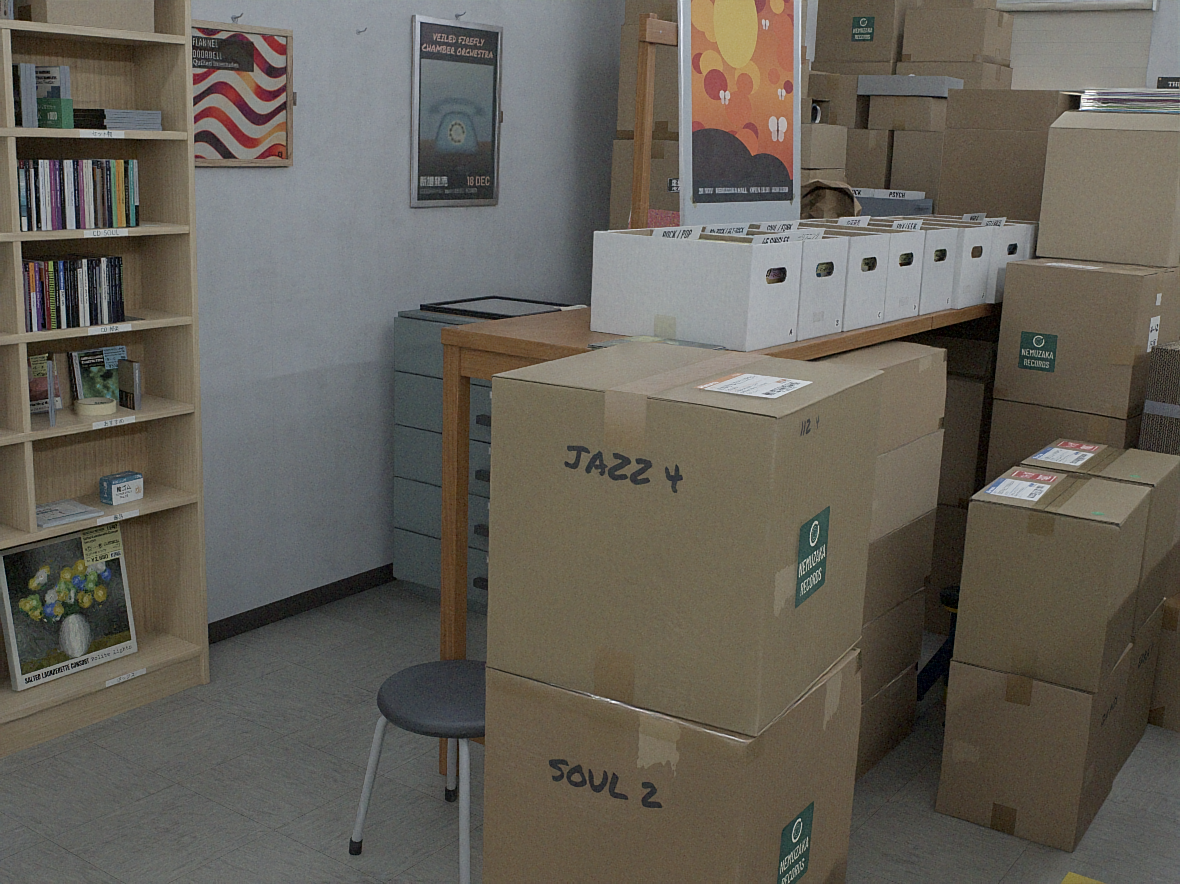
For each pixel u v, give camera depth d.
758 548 1.370
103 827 2.596
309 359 3.676
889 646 2.942
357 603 3.895
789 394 1.439
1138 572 2.778
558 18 4.329
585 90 4.510
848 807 1.719
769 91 3.366
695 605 1.415
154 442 3.242
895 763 3.000
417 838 2.606
